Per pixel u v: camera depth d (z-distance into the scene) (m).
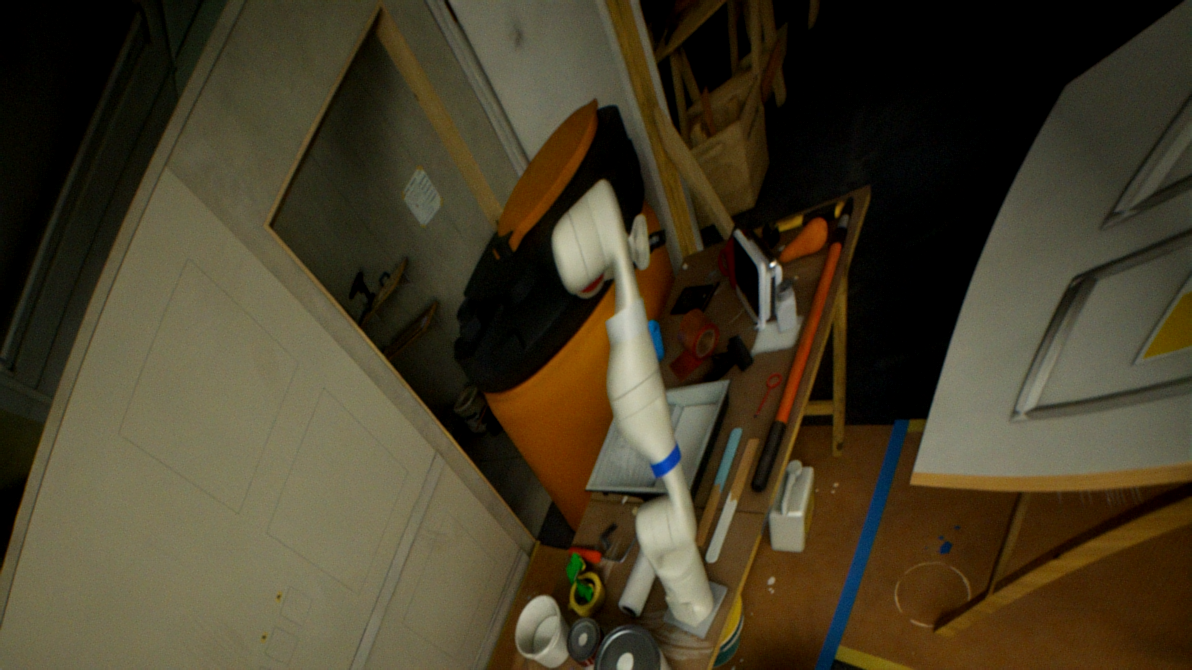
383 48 1.450
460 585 2.274
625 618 1.006
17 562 1.110
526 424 1.593
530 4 1.313
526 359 1.335
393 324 3.297
